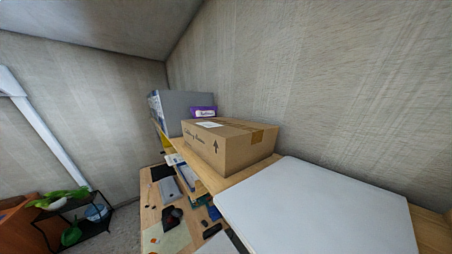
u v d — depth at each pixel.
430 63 0.169
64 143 1.084
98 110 1.141
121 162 1.421
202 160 0.357
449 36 0.155
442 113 0.171
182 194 1.106
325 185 0.233
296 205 0.187
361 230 0.150
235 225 0.156
